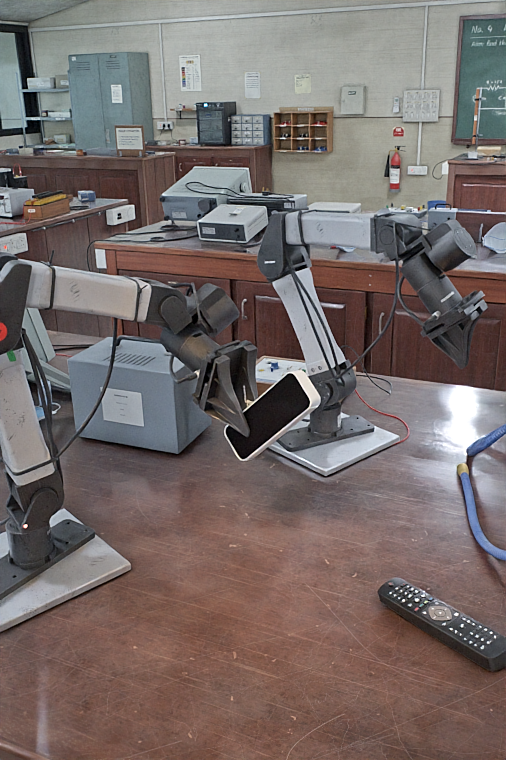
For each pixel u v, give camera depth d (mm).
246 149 8843
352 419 1542
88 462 1445
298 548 1161
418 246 1261
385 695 879
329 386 1408
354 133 8794
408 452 1452
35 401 1735
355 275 3030
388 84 8445
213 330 1147
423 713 852
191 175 4089
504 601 1032
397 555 1138
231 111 9135
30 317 1595
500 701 866
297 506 1276
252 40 8919
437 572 1096
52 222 4203
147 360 1455
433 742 815
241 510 1269
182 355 1120
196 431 1510
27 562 1087
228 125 9113
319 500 1293
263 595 1056
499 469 1380
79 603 1049
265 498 1304
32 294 968
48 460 1053
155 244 3435
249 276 3235
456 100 8175
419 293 1248
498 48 7839
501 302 2822
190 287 1163
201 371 1084
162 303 1071
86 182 7775
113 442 1524
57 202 4299
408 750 806
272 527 1218
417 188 8708
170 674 918
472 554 1135
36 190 8081
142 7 9356
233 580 1090
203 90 9396
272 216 1360
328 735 827
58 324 4388
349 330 3121
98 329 4755
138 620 1013
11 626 1003
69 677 918
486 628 951
